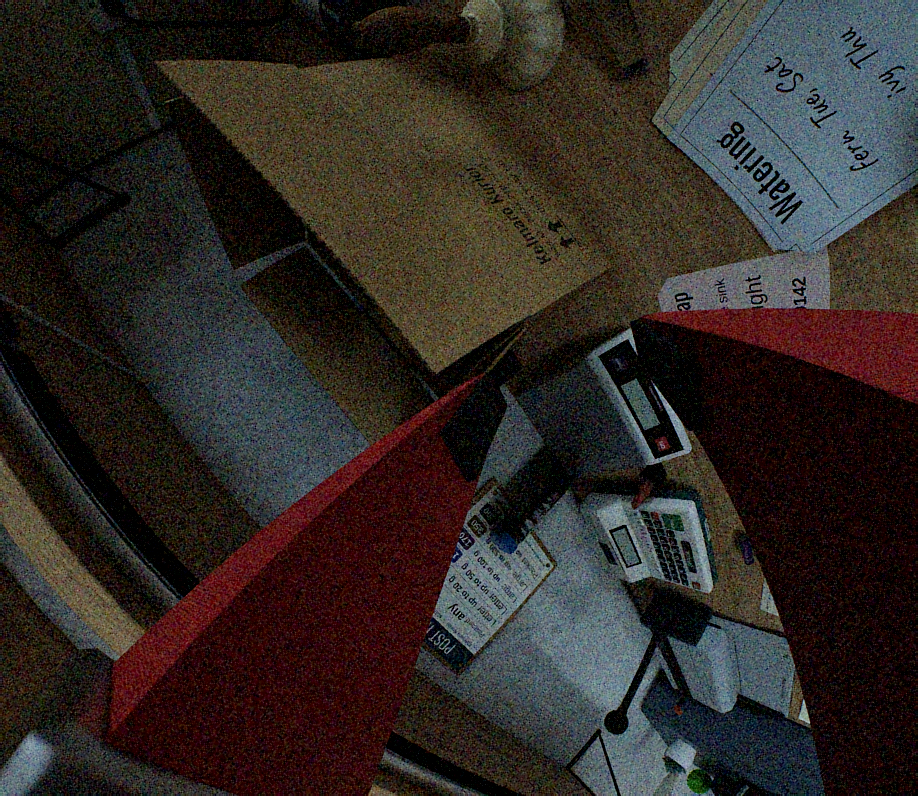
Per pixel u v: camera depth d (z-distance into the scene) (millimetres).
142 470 186
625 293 238
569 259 198
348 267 114
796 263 118
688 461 316
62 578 84
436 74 148
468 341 145
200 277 312
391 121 139
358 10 100
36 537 78
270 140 95
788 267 123
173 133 246
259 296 293
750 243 132
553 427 420
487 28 89
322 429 402
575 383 330
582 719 648
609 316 269
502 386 509
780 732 428
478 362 266
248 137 89
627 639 689
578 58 104
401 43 83
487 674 526
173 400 317
